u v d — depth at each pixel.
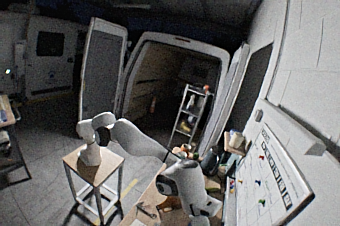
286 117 0.347
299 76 0.448
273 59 0.827
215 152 0.946
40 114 2.034
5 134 0.799
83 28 3.324
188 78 6.019
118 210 1.117
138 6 3.057
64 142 1.745
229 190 0.624
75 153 0.918
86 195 1.131
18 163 0.757
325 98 0.257
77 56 4.536
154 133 2.948
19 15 1.477
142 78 3.309
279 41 0.759
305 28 0.423
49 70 2.597
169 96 5.919
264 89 0.878
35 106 2.163
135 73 2.923
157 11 3.919
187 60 5.916
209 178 0.936
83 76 1.724
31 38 1.902
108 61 2.095
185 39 2.340
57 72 2.845
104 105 2.323
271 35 0.960
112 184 1.436
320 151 0.174
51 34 2.451
